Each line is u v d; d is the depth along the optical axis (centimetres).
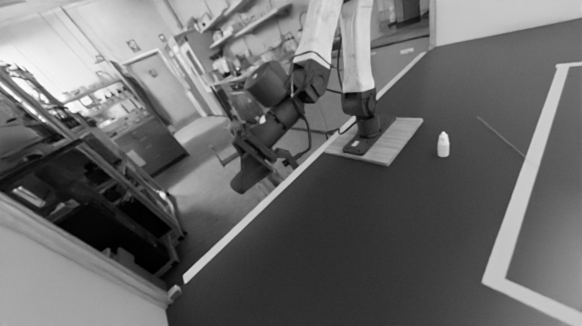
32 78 155.4
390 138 55.7
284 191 57.5
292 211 50.1
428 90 70.6
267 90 34.3
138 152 338.9
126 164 202.5
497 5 80.1
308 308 32.1
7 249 24.3
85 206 119.6
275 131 38.8
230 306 37.2
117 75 343.4
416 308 27.1
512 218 31.0
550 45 63.5
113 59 496.4
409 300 28.1
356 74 48.5
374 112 51.7
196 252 172.6
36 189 173.0
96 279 32.5
